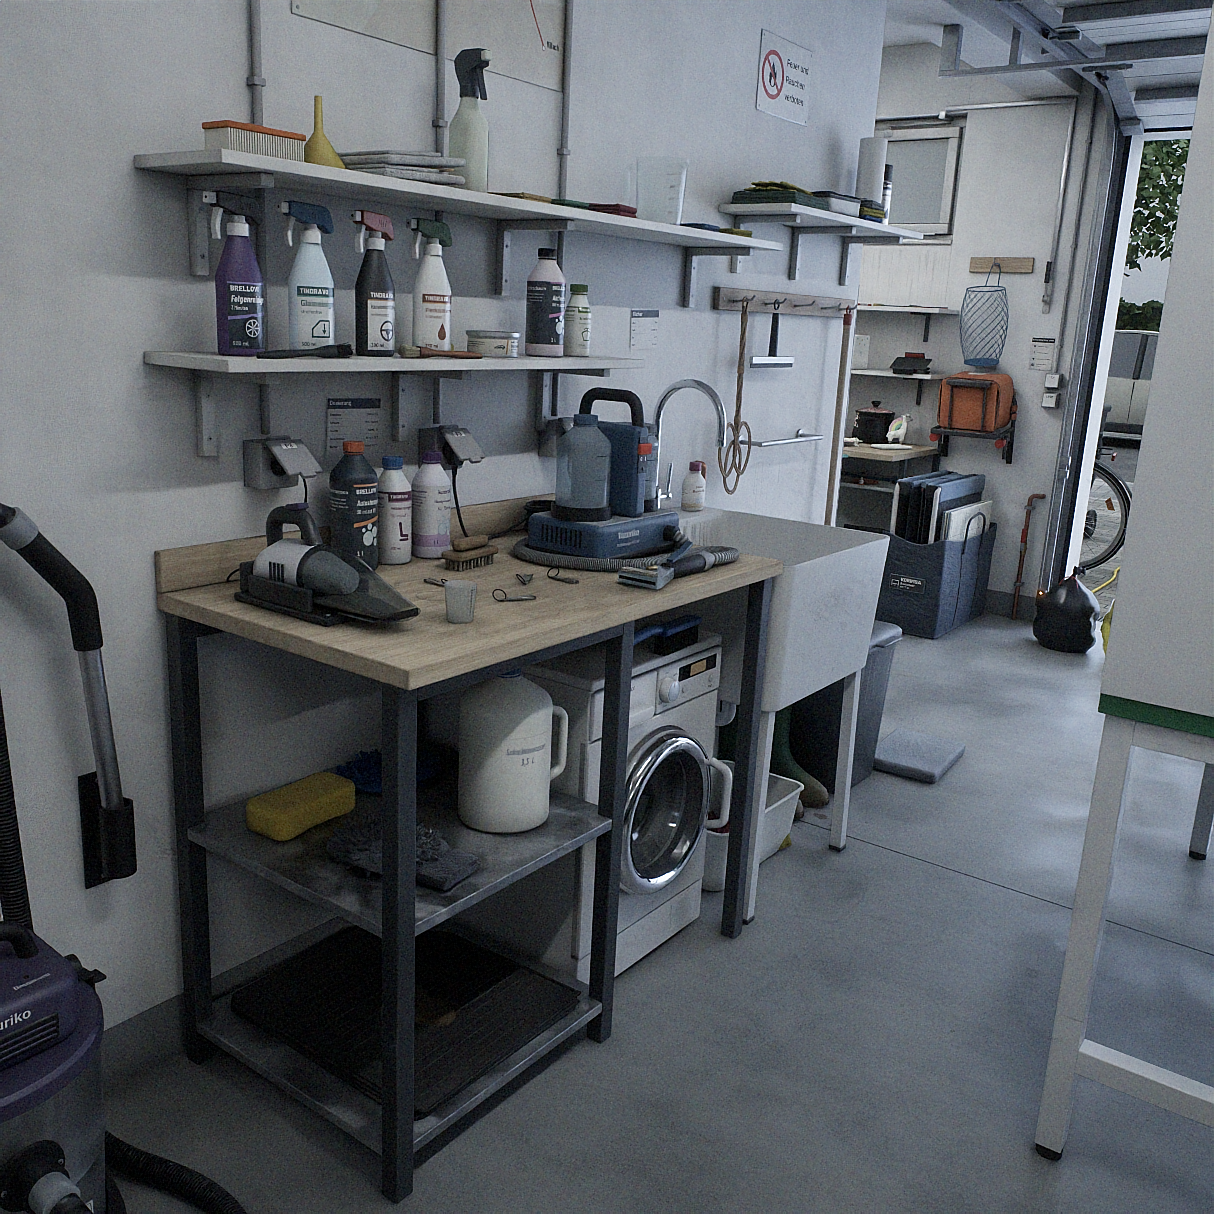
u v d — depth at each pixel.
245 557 1.990
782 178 3.255
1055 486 5.431
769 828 2.923
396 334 2.199
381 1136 1.788
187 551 1.894
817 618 2.583
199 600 1.842
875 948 2.572
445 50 2.162
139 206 1.738
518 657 1.759
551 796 2.156
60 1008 1.434
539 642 1.759
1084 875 1.817
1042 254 5.293
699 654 2.404
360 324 1.969
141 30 1.690
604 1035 2.189
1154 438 1.634
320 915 2.325
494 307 2.404
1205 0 3.511
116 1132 1.895
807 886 2.842
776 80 3.125
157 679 1.916
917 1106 2.054
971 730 4.020
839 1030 2.265
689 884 2.567
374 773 2.125
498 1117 1.974
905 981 2.447
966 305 5.329
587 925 2.251
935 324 5.647
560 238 2.508
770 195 2.942
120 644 1.849
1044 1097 1.922
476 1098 1.891
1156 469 1.639
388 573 2.091
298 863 1.851
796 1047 2.205
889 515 5.962
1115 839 1.787
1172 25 3.891
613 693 2.017
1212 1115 1.764
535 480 2.618
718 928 2.624
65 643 1.773
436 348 2.097
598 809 2.085
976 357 5.554
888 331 5.797
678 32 2.738
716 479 3.271
